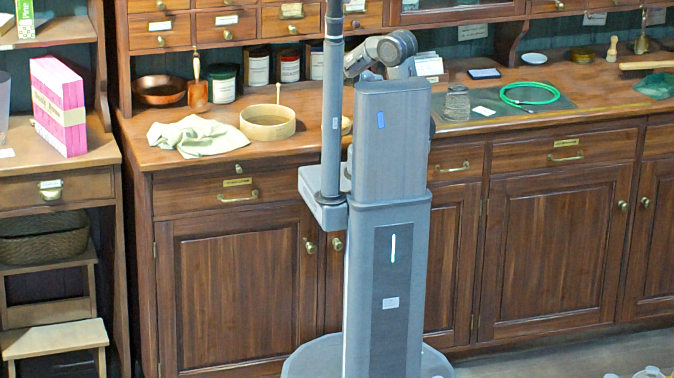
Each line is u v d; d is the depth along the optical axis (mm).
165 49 4160
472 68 4637
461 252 4434
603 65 4684
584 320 4708
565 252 4563
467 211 4372
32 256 4354
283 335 4373
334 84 3624
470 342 4603
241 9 4179
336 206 3764
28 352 4311
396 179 3744
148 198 4018
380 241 3795
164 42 4117
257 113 4224
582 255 4590
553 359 4717
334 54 3587
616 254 4625
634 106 4379
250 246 4197
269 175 4106
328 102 3648
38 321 4441
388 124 3663
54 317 4452
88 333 4412
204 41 4186
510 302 4585
